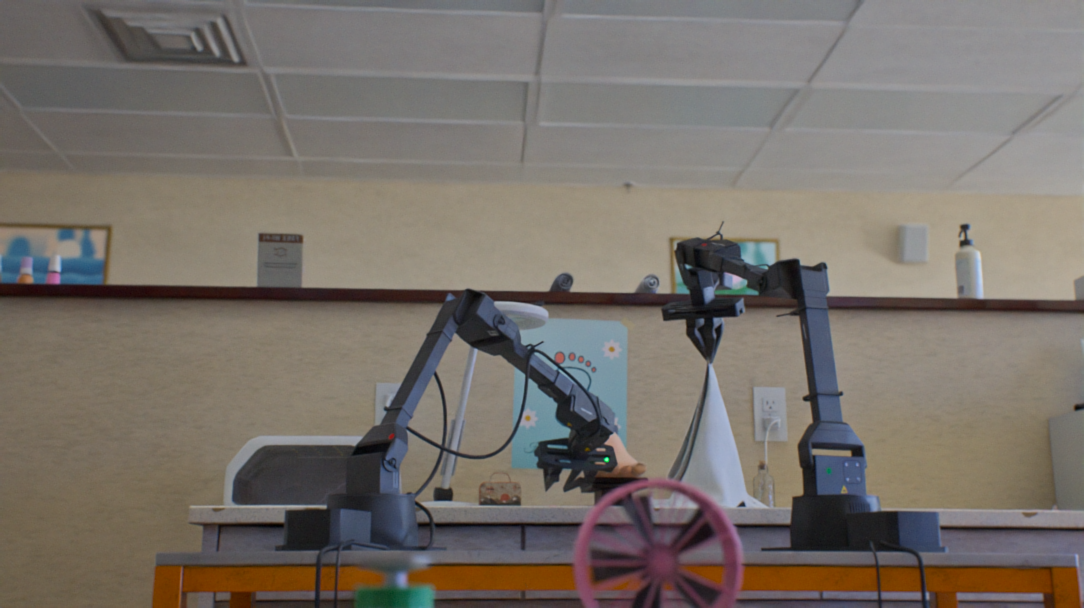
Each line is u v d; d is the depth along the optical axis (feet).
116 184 22.673
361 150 21.409
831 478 5.957
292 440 7.467
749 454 8.654
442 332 6.314
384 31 16.703
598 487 7.640
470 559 5.139
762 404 8.721
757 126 20.242
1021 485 8.743
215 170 22.474
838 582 5.165
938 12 16.183
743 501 7.242
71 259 22.284
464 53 17.395
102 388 8.441
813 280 6.323
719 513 3.001
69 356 8.473
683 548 3.023
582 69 17.956
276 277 8.850
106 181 22.672
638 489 7.808
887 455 8.722
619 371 8.713
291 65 17.843
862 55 17.493
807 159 21.868
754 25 16.499
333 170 22.467
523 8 16.015
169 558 5.110
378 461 5.859
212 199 22.738
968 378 8.887
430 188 23.080
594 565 2.973
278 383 8.531
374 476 5.865
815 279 6.331
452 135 20.662
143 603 8.156
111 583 8.170
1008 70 18.039
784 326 8.876
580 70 17.993
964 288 9.179
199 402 8.465
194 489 8.337
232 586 5.097
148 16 16.226
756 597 6.924
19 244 22.279
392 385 8.568
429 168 22.336
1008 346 8.961
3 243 22.263
